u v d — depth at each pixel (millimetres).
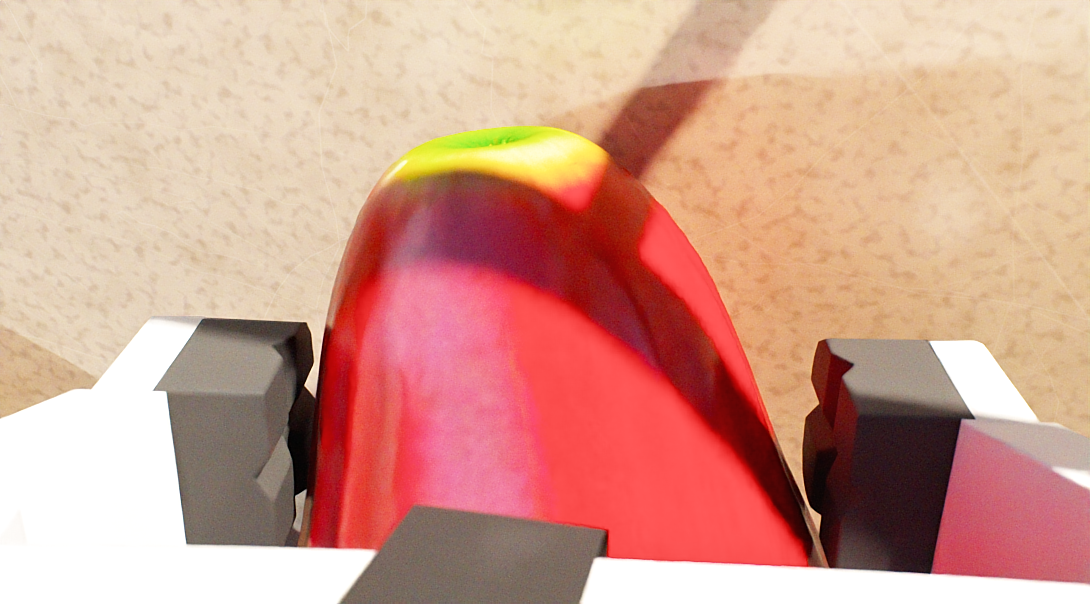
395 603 55
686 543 94
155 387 97
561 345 90
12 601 59
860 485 99
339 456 99
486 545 62
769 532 100
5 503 80
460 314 91
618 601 60
